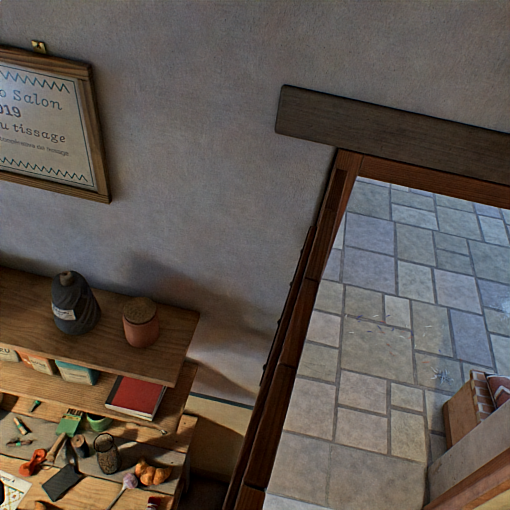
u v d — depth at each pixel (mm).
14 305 1206
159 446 1674
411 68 708
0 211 1130
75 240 1158
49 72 814
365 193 4392
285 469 2430
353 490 2405
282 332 719
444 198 4532
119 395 1339
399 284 3566
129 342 1166
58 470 1566
